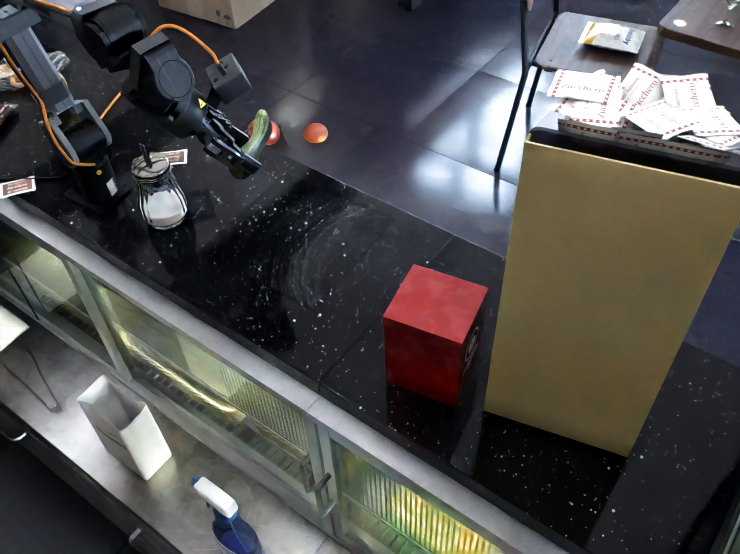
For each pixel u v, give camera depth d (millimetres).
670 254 696
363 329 1119
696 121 664
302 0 3760
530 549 919
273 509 1435
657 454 961
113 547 1856
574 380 889
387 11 3652
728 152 626
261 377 1109
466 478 957
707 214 649
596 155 682
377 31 3525
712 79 3154
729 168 2725
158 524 1422
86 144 1240
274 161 1402
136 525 1553
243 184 1360
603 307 781
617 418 909
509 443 980
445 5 3672
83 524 1900
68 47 3528
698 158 637
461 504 962
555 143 2895
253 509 1436
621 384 860
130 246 1260
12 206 1395
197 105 1035
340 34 3518
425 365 977
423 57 3354
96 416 1402
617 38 2455
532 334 859
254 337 1116
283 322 1134
